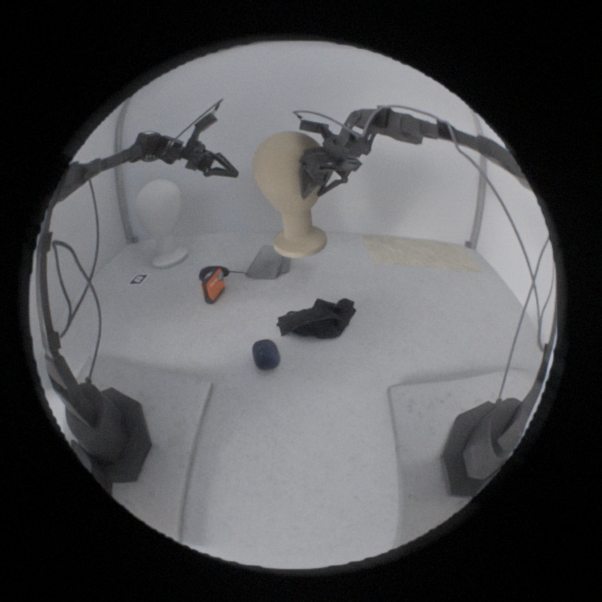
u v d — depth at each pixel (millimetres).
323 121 706
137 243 1004
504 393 326
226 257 812
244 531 209
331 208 916
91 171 196
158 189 623
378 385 413
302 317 514
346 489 268
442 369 426
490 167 624
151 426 322
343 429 350
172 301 623
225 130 737
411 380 415
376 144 740
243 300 620
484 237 820
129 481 222
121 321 557
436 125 201
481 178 705
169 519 187
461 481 209
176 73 488
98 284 723
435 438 298
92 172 199
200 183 871
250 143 773
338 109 669
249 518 230
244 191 892
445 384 378
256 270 707
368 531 200
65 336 494
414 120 226
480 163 668
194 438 320
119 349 477
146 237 1020
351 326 538
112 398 342
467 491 183
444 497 202
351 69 532
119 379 390
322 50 461
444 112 570
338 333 506
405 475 258
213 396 401
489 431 210
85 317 569
